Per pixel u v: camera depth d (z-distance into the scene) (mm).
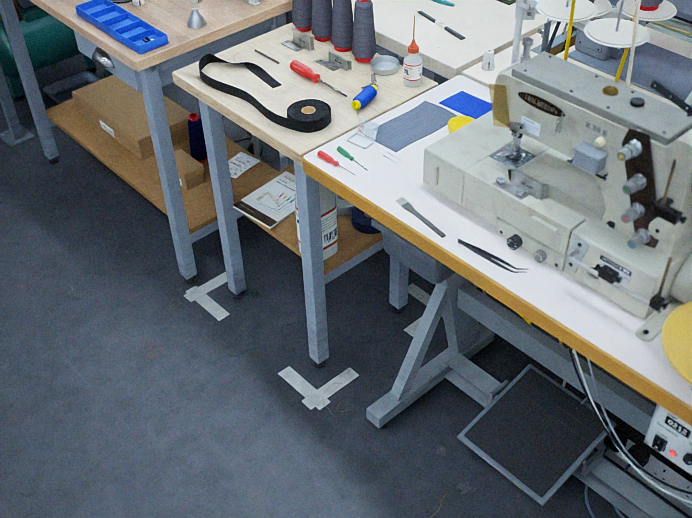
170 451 2149
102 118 2866
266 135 1867
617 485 1935
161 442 2171
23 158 3162
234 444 2161
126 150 2827
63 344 2439
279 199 2343
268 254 2715
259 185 2407
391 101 1950
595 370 1875
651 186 1308
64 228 2841
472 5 2320
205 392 2292
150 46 2074
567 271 1467
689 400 1259
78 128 2938
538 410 2038
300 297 2562
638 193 1334
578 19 1702
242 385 2307
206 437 2179
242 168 2706
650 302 1306
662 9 1795
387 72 2033
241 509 2018
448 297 2081
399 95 1969
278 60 2111
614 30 1659
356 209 2268
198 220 2535
